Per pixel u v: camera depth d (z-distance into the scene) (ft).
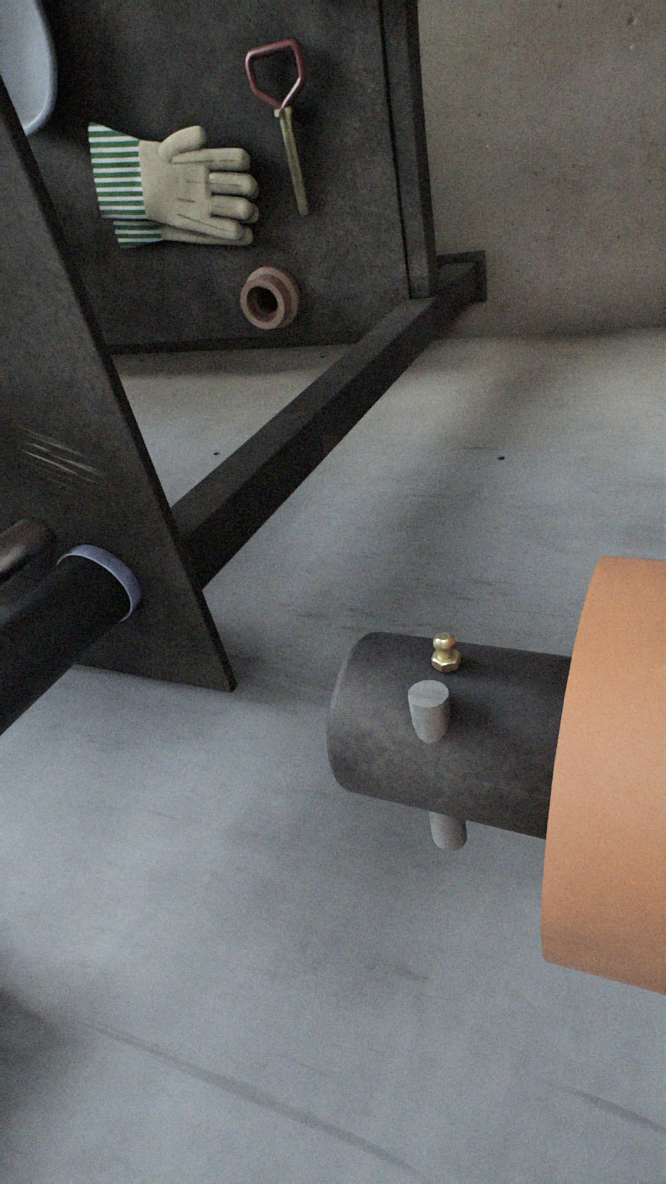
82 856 1.552
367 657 0.768
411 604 2.065
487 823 0.734
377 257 3.220
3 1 3.219
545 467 2.584
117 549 1.599
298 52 2.799
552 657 0.733
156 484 1.438
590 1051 1.090
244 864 1.460
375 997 1.207
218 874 1.452
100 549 1.613
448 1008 1.172
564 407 2.967
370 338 2.917
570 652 1.788
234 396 3.841
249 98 3.024
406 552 2.296
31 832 1.632
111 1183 1.076
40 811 1.678
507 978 1.193
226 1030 1.208
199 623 1.654
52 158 3.556
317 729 1.726
